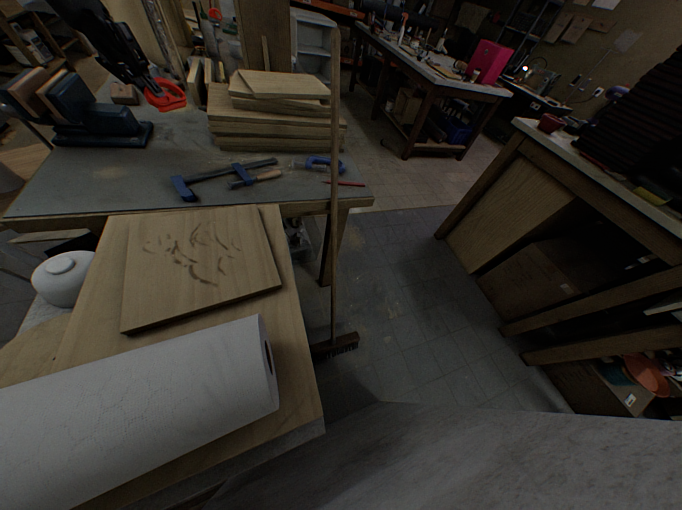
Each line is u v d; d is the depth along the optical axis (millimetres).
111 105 581
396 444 424
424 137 2514
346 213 821
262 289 330
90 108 554
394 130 3088
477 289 1619
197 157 641
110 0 770
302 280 1351
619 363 1056
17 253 859
